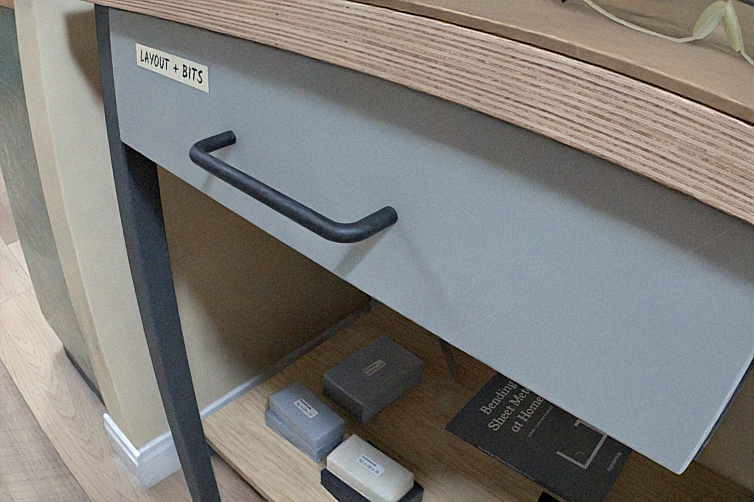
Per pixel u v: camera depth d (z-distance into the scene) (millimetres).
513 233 266
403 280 328
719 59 220
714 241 201
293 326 1165
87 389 1176
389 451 886
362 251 342
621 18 266
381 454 803
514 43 215
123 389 878
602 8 285
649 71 183
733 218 193
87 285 754
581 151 228
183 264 881
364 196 323
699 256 207
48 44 573
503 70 223
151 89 442
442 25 233
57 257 883
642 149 197
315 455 849
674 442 244
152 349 742
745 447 832
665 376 237
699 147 181
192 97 404
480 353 310
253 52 339
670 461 249
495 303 289
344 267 359
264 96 348
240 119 374
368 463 788
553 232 251
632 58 190
